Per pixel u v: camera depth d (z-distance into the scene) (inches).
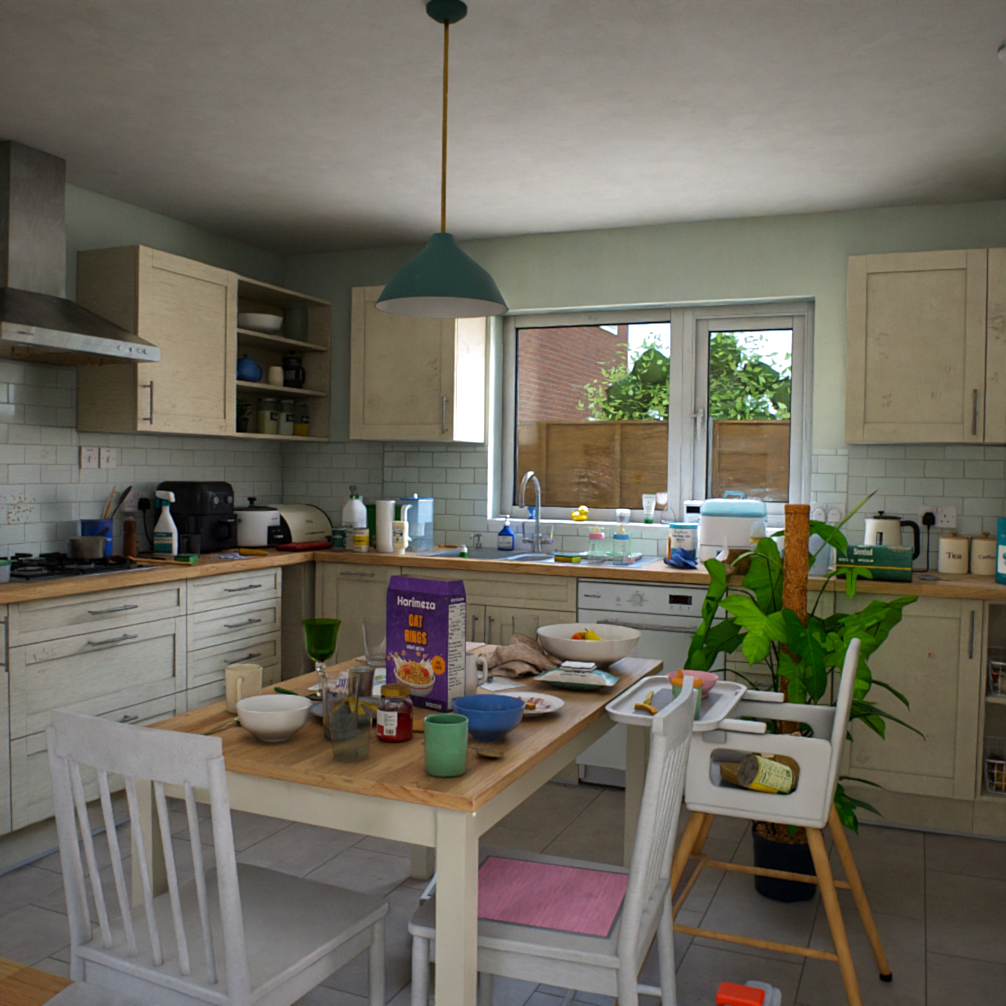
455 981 65.24
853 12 89.76
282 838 131.94
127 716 132.63
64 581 122.13
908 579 136.19
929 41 95.29
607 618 152.16
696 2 88.81
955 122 117.38
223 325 165.40
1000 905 112.99
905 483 156.05
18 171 129.78
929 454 154.54
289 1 89.73
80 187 151.55
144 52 101.06
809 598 139.96
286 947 65.81
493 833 135.39
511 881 77.18
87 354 133.28
